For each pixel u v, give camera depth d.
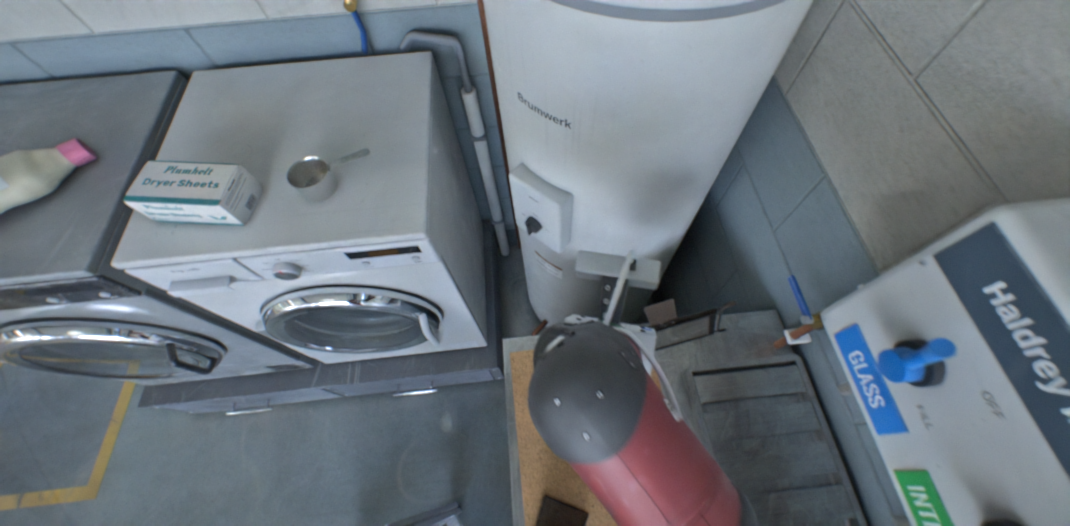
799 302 0.739
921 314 0.415
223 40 1.007
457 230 1.156
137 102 0.984
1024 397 0.331
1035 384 0.323
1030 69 0.428
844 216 0.702
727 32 0.506
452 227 1.086
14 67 1.012
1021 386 0.332
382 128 0.930
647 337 0.456
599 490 0.282
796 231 0.833
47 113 0.973
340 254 0.831
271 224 0.816
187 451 1.646
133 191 0.767
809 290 0.812
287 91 0.992
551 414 0.276
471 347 1.535
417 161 0.883
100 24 0.945
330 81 1.006
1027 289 0.321
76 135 0.938
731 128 0.709
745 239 1.034
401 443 1.645
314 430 1.673
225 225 0.817
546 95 0.644
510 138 0.858
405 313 1.038
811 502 0.722
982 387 0.364
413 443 1.644
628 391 0.275
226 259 0.810
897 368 0.410
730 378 0.823
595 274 0.448
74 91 1.007
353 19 0.996
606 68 0.553
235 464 1.621
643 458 0.269
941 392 0.402
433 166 0.934
